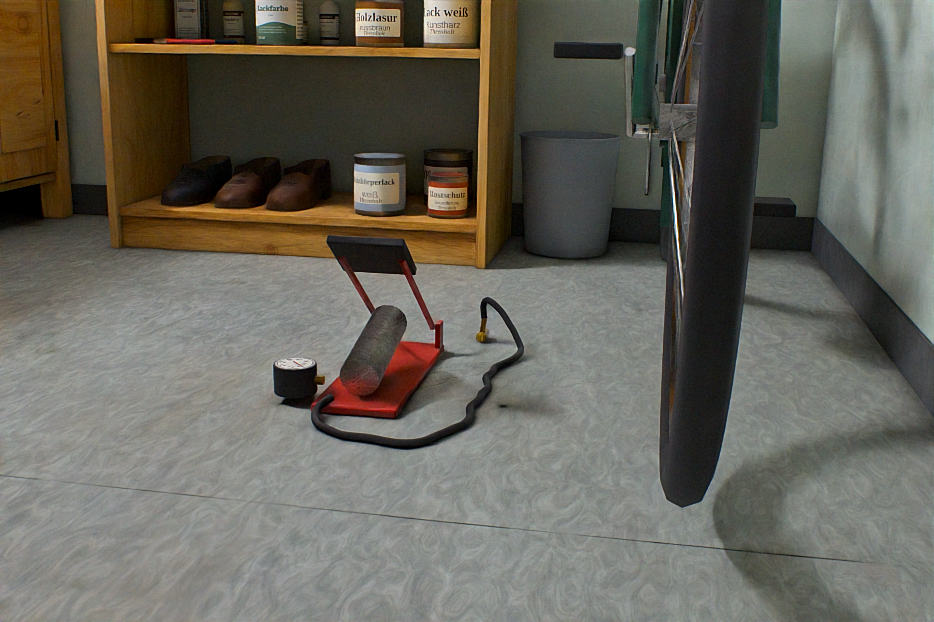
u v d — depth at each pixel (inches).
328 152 99.73
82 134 103.97
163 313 68.29
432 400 52.66
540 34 93.41
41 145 98.52
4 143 92.76
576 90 94.04
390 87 97.09
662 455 39.31
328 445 46.54
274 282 77.60
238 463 44.35
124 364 57.46
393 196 85.94
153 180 94.50
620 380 56.35
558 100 94.55
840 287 78.19
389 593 34.10
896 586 35.00
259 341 62.37
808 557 36.95
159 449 45.67
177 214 87.66
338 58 97.32
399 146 98.31
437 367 58.03
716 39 23.60
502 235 92.25
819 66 89.71
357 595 33.94
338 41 92.96
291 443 46.68
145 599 33.37
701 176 24.23
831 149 87.11
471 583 34.84
